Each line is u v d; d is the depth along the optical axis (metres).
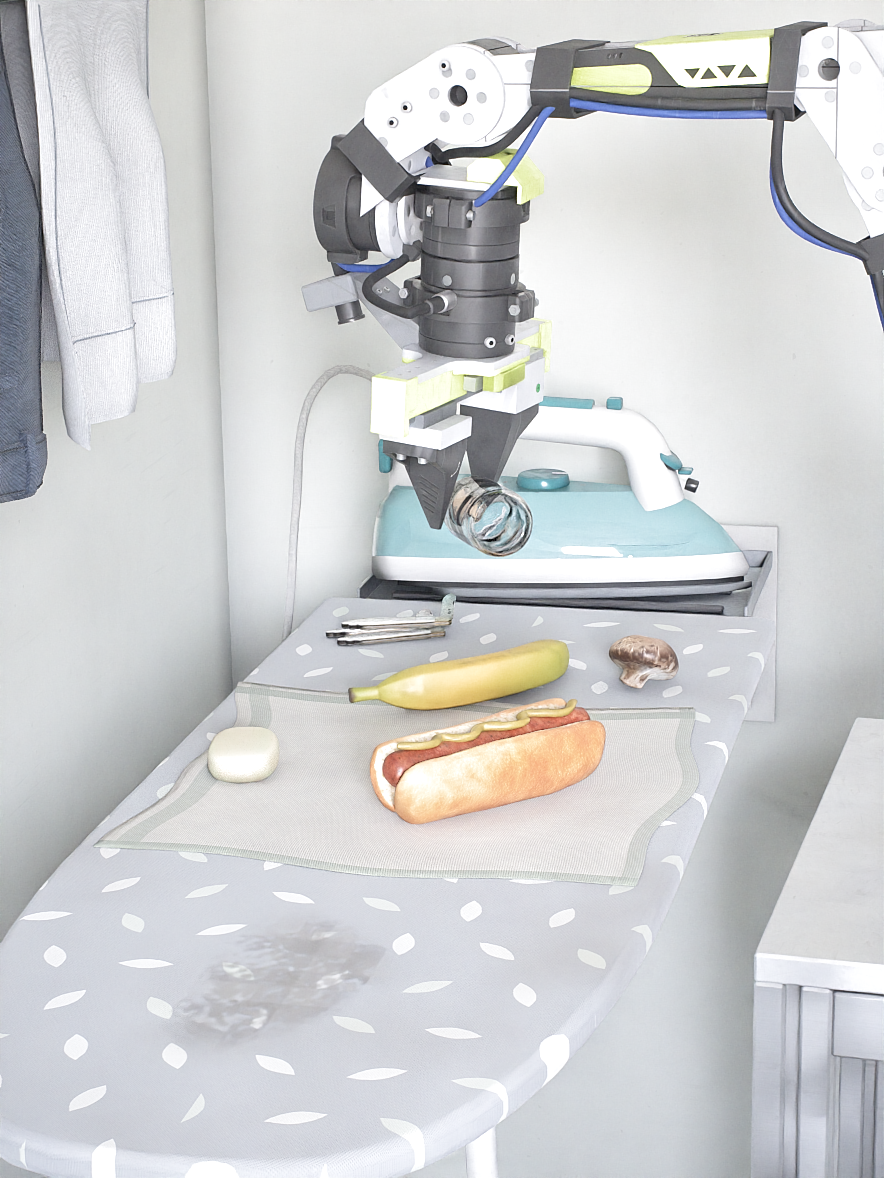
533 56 1.435
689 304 2.134
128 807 1.577
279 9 2.148
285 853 1.497
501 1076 1.221
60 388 1.888
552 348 2.171
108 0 1.722
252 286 2.217
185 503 2.171
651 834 1.516
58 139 1.635
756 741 2.220
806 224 1.374
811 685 2.196
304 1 2.142
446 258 1.495
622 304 2.147
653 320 2.145
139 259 1.765
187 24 2.122
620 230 2.132
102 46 1.712
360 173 1.495
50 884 1.460
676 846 1.501
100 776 2.003
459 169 1.514
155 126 1.754
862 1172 1.739
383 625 1.899
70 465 1.914
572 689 1.785
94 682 1.982
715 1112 2.320
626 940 1.371
